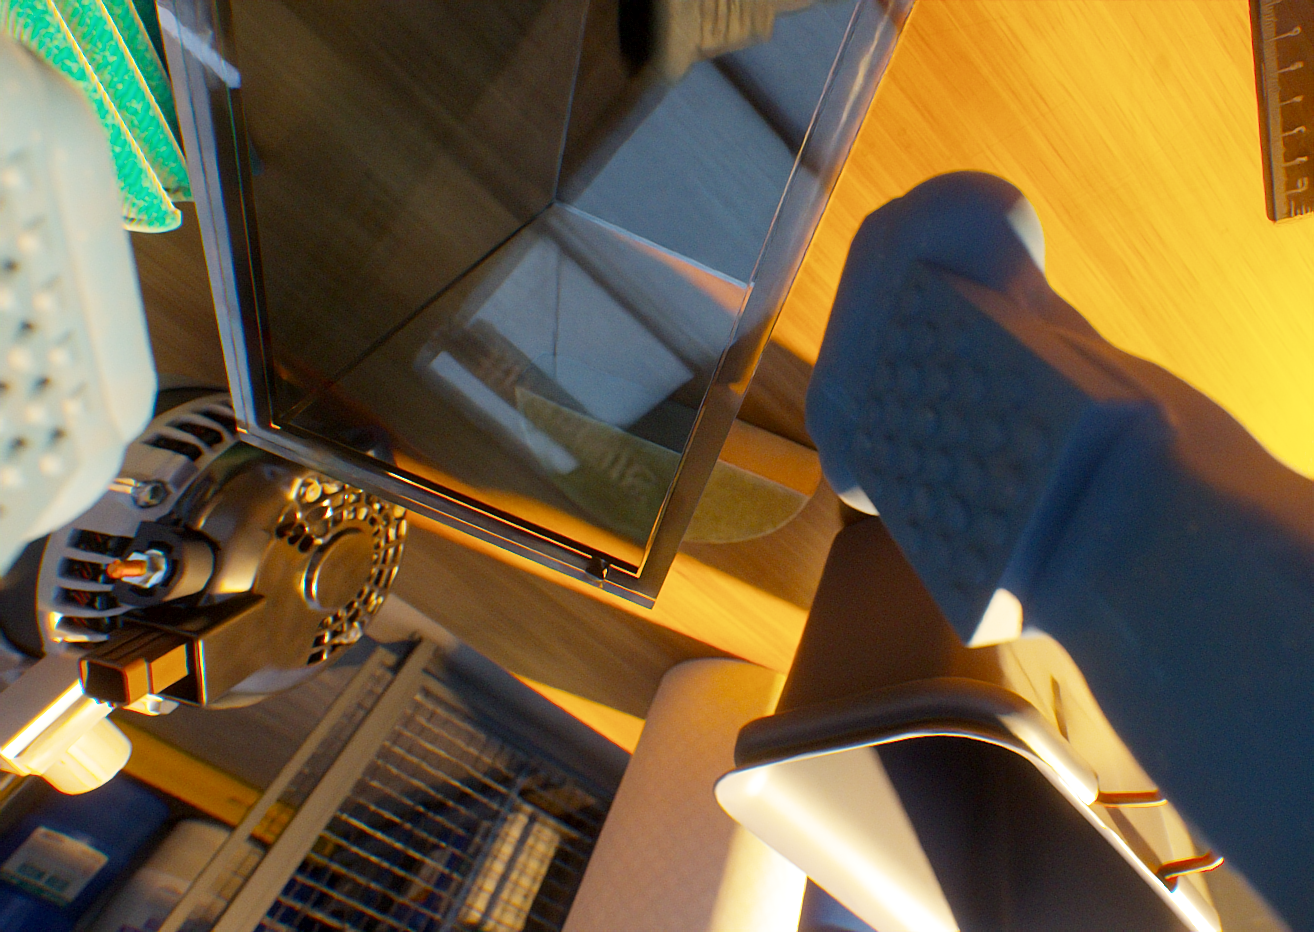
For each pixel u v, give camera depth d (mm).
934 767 360
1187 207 246
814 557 390
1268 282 255
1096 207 252
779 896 381
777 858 390
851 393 79
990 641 62
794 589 409
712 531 350
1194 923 251
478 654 2293
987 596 59
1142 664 50
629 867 371
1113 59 224
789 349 313
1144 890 318
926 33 230
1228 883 1019
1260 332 266
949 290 65
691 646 464
